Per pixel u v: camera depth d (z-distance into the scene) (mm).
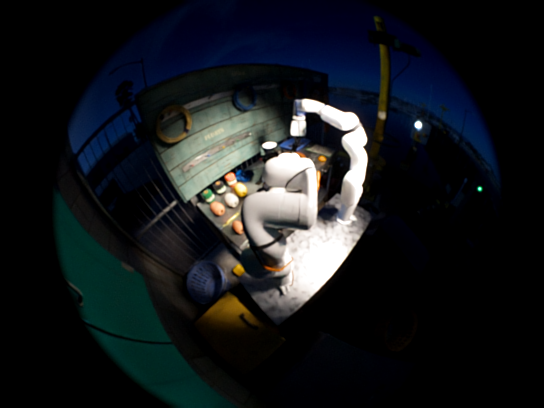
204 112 779
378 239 1389
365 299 1101
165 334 198
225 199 955
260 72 891
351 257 1473
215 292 1330
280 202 295
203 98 702
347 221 921
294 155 643
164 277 947
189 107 666
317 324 1030
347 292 1206
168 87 469
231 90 820
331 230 909
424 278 981
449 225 1240
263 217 299
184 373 103
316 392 208
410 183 1880
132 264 589
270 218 297
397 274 1149
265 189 788
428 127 914
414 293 920
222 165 1139
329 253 800
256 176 1229
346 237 856
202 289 1359
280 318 577
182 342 427
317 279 703
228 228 872
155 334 163
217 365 426
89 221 271
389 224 1304
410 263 942
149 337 132
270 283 718
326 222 958
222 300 767
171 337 392
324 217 989
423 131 1021
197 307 1042
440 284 782
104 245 362
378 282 1188
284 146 1502
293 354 608
